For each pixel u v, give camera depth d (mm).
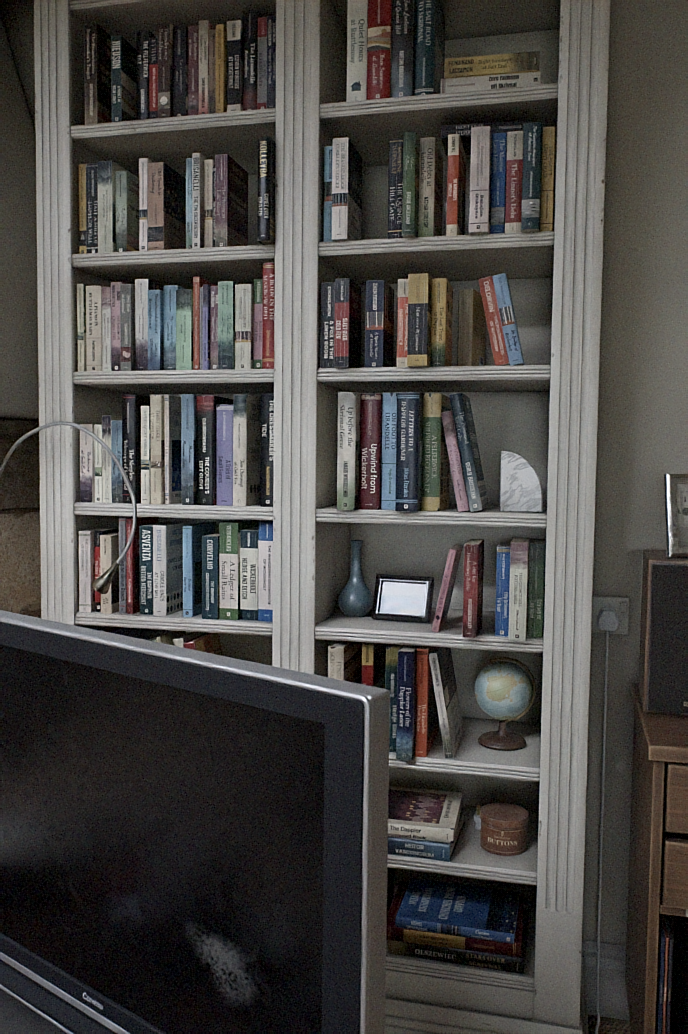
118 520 2202
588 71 1673
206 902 1068
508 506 1825
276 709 977
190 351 1927
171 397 1970
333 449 1996
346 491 1826
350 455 1821
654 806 1606
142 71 1911
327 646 1992
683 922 1800
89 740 1197
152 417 1950
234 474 1926
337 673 1851
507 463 1819
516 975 1827
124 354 1955
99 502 2012
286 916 988
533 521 1756
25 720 1289
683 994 1773
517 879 1811
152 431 1952
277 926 997
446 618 1948
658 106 1961
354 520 1843
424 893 1991
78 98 1972
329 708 931
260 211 1817
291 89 1812
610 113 1986
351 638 1861
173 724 1090
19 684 1294
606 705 2046
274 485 1874
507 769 1799
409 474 1790
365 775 906
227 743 1033
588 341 1707
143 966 1148
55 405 1991
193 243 1900
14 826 1320
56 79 1936
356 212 1865
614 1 1969
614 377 2019
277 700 976
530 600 1795
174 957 1109
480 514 1781
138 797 1138
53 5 1930
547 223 1724
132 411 1970
